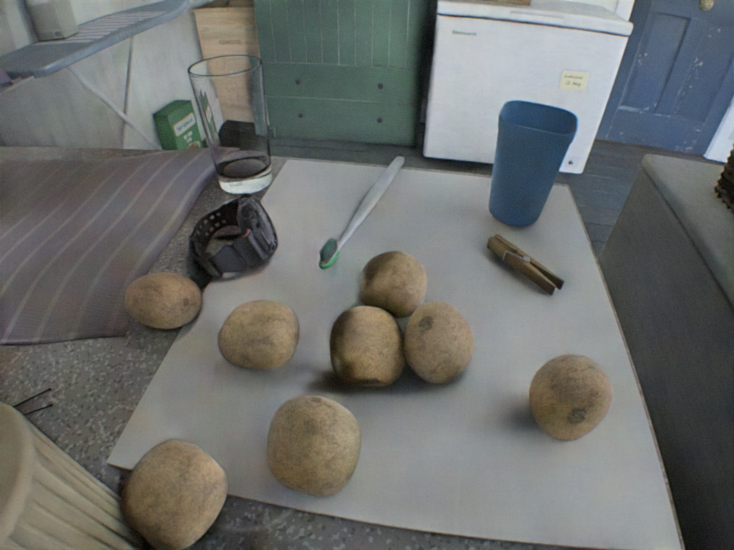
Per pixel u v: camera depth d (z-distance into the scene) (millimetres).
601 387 200
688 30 2113
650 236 482
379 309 255
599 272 341
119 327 288
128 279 324
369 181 435
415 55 2102
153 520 168
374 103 2317
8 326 284
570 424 201
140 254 348
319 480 185
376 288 274
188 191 423
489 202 385
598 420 201
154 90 2040
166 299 259
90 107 1627
